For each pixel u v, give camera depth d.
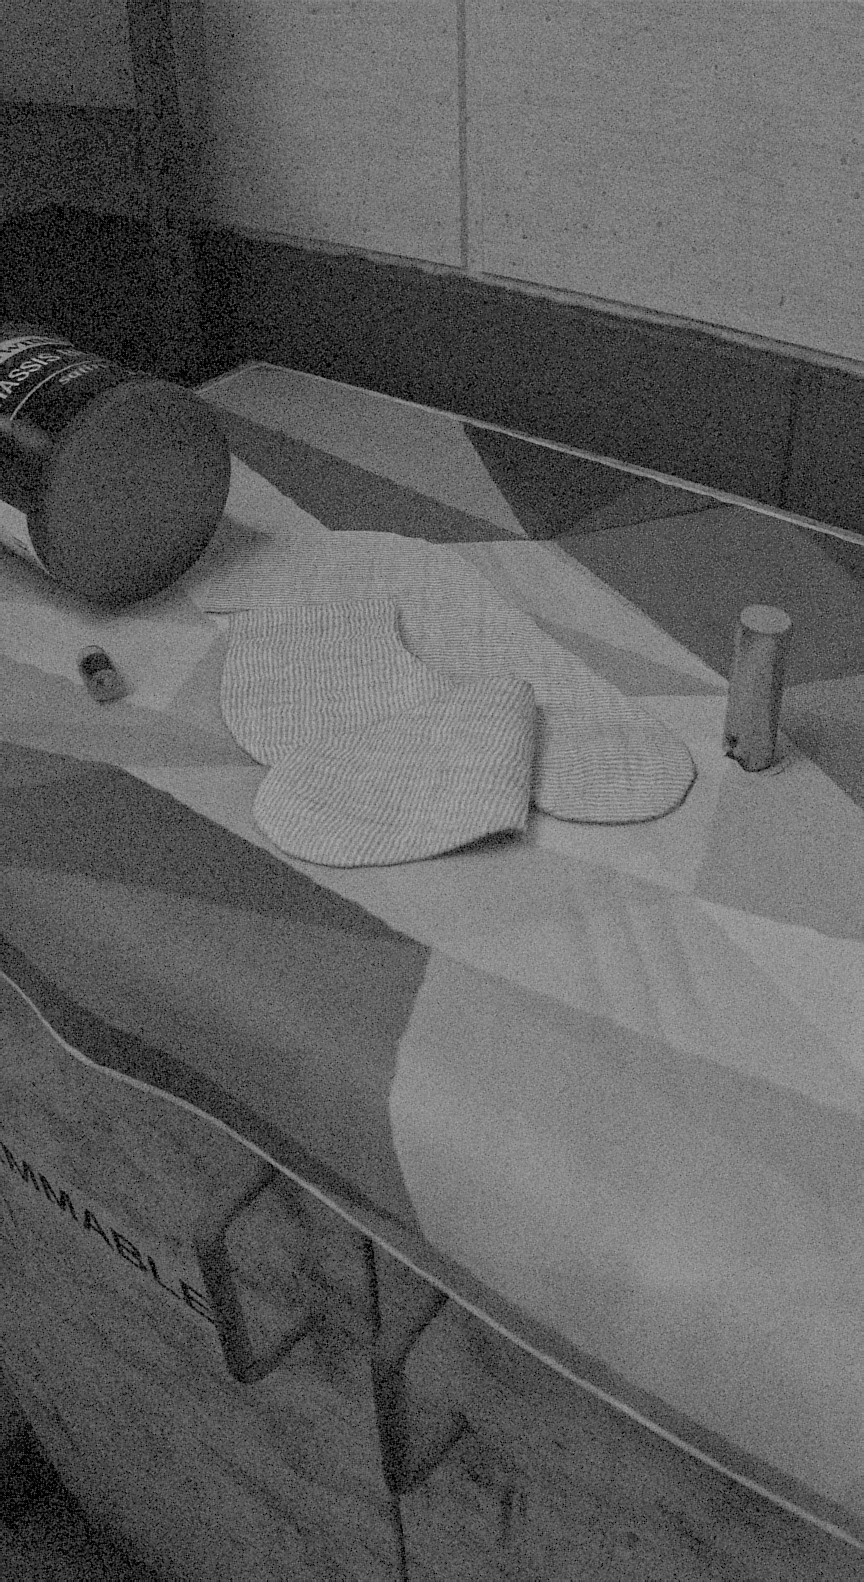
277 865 0.520
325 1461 0.685
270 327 0.953
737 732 0.550
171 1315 0.704
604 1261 0.393
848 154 0.646
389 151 0.813
